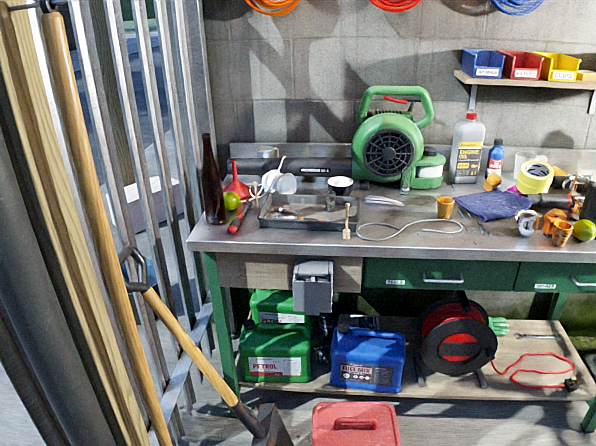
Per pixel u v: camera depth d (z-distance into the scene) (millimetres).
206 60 1533
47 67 768
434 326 1540
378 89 1407
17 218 494
